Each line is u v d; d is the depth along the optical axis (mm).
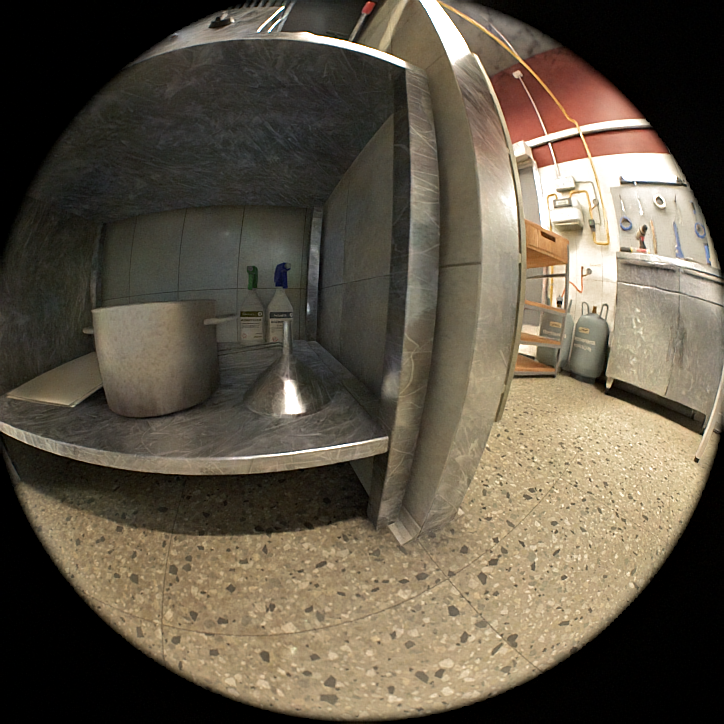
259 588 158
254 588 156
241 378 396
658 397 520
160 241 556
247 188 518
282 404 278
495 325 204
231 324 756
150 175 280
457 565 205
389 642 97
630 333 607
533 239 934
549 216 1244
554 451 438
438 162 200
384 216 339
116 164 162
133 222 471
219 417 249
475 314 192
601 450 372
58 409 119
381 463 269
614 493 208
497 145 158
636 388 724
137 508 197
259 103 189
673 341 314
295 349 673
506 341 219
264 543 237
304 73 138
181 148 240
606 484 247
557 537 190
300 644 88
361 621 130
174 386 231
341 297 575
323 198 647
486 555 210
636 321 560
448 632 99
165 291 616
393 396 239
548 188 1183
